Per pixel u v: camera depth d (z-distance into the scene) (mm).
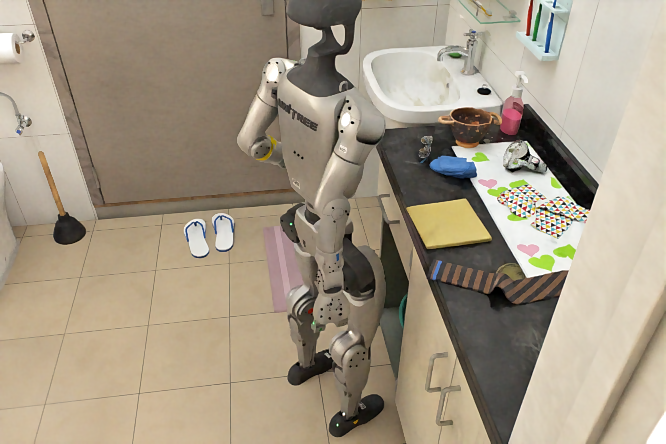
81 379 1980
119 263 2433
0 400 1915
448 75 2032
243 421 1855
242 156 2546
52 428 1836
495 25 1867
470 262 1230
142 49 2196
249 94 2370
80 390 1946
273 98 1332
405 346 1604
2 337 2123
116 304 2251
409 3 2245
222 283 2341
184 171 2552
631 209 425
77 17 2093
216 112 2399
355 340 1597
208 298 2276
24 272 2390
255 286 2328
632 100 413
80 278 2363
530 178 1474
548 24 1472
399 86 2212
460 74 2005
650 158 399
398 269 1998
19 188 2505
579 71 1411
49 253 2482
